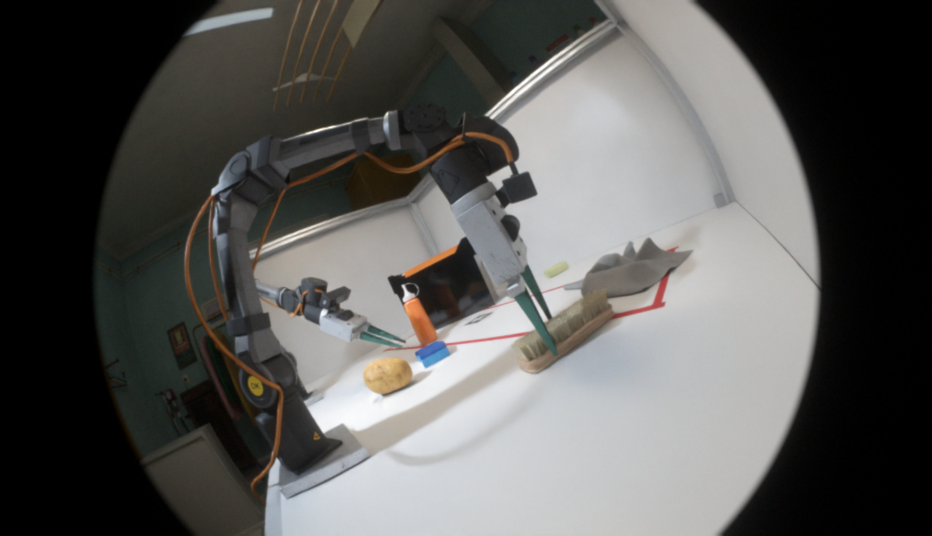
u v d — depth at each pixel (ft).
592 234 3.159
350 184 8.941
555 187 3.304
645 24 0.894
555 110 2.816
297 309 2.170
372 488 0.719
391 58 6.009
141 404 3.134
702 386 0.440
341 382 2.876
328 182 9.905
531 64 4.893
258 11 2.060
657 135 2.023
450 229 5.114
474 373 1.498
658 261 1.426
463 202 1.060
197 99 2.974
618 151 2.476
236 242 0.964
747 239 0.827
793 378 0.184
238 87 3.715
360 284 4.736
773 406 0.196
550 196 3.412
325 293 2.054
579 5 3.156
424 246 5.600
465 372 1.581
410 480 0.720
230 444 5.240
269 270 3.880
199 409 4.920
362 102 7.536
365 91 7.041
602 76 2.145
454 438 0.906
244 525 2.652
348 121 8.182
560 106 2.740
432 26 5.059
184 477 2.210
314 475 0.805
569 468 0.506
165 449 2.140
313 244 4.411
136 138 2.094
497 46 5.188
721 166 1.487
